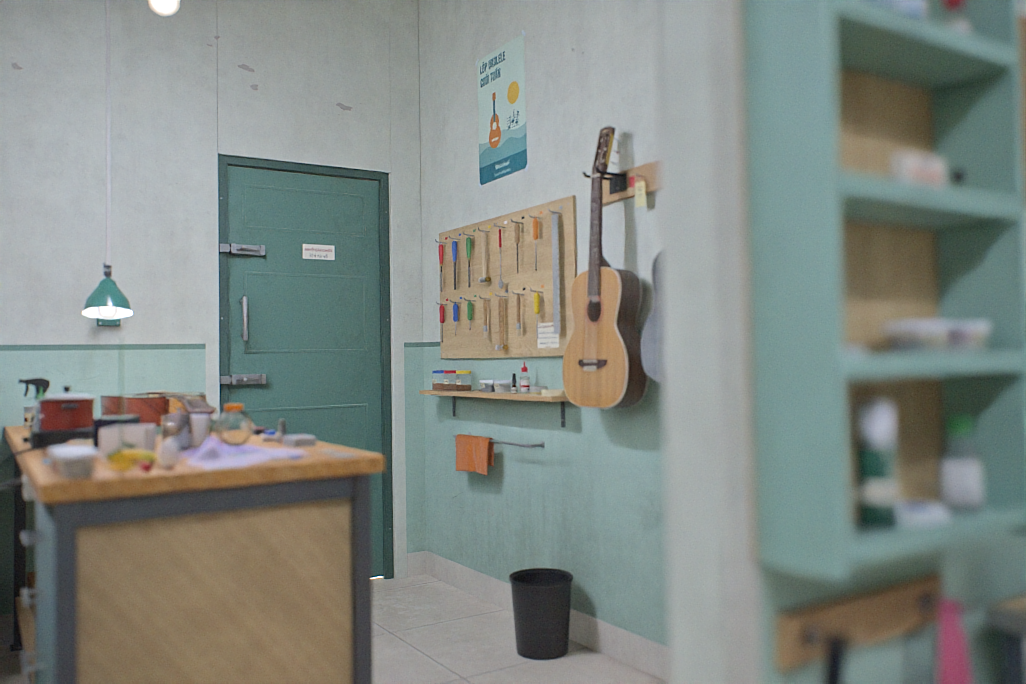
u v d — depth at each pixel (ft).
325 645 6.845
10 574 11.124
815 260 3.351
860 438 3.683
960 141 4.298
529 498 11.720
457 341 13.346
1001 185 4.126
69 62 11.719
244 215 13.081
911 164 3.880
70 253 11.639
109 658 6.002
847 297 3.997
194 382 12.447
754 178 3.613
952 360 3.695
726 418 3.564
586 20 10.668
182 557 6.287
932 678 4.296
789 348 3.456
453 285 13.462
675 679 3.772
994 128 4.155
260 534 6.600
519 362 11.942
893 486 3.639
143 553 6.145
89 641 5.938
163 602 6.206
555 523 11.199
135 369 12.026
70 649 5.753
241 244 13.050
